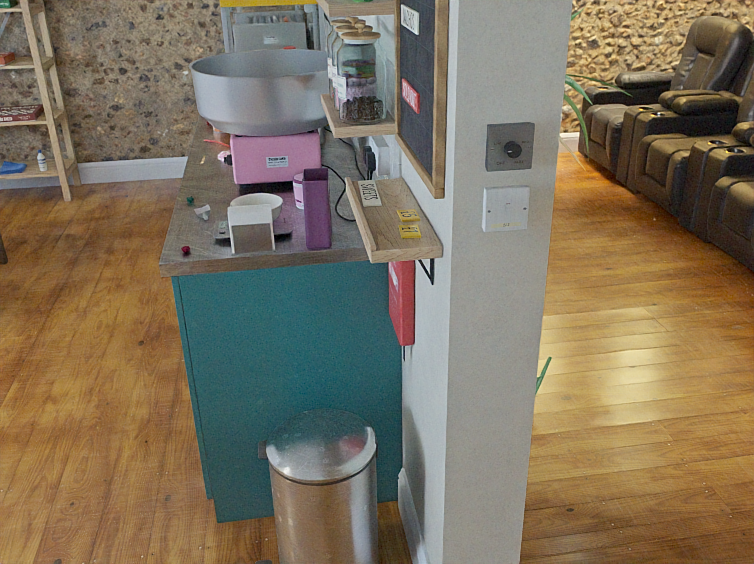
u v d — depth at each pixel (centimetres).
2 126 513.1
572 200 485.3
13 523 232.3
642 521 228.1
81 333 339.5
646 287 370.6
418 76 151.8
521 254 143.9
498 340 152.1
